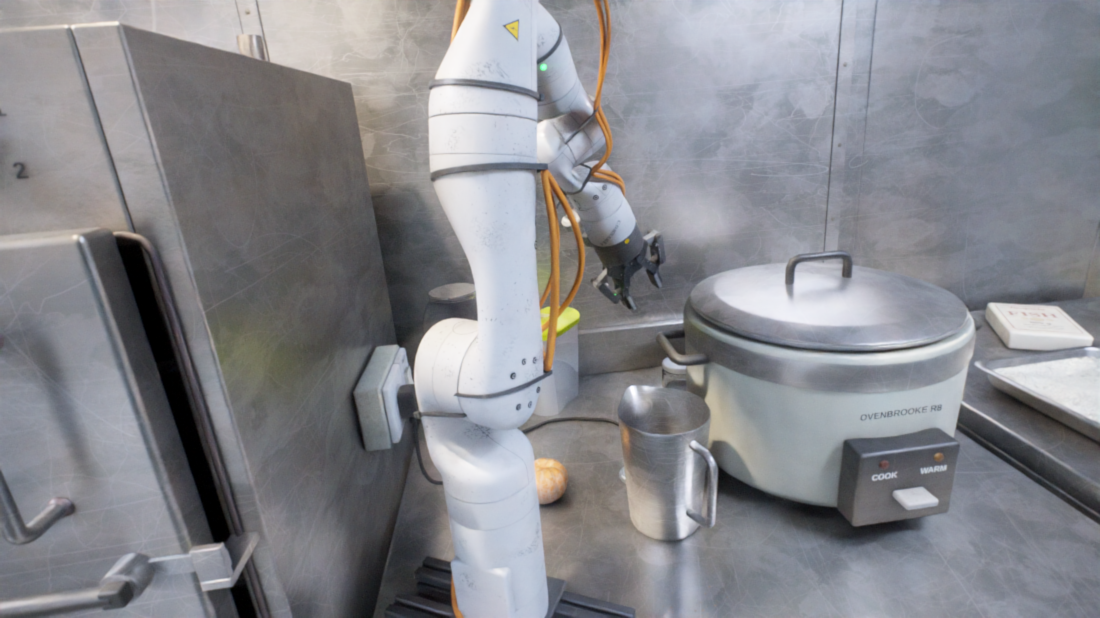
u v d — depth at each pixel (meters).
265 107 0.554
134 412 0.379
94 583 0.415
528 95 0.449
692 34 1.044
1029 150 1.248
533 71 0.455
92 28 0.343
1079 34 1.181
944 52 1.160
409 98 1.022
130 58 0.351
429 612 0.620
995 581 0.633
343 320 0.735
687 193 1.135
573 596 0.620
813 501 0.733
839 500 0.710
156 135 0.369
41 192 0.367
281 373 0.526
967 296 1.344
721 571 0.676
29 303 0.349
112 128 0.361
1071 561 0.651
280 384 0.522
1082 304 1.302
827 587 0.642
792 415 0.706
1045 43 1.179
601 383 1.167
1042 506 0.738
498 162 0.437
